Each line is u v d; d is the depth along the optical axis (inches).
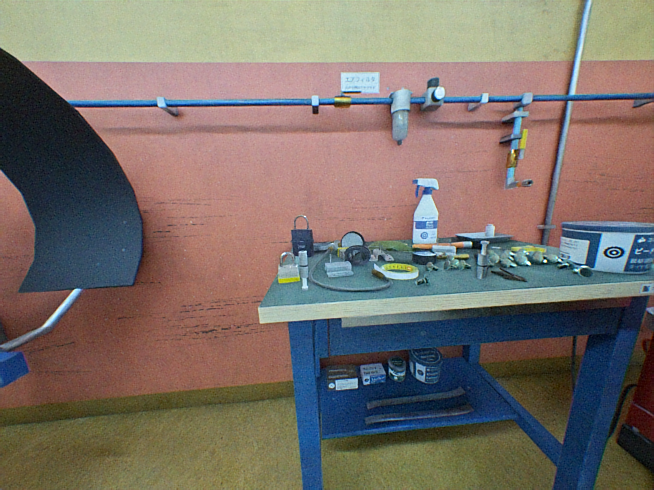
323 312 14.07
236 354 38.08
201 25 27.88
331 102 28.45
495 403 30.37
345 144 32.05
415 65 30.51
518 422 29.03
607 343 19.42
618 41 31.85
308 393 17.66
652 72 33.04
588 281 15.44
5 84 19.19
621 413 35.39
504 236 29.69
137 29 27.51
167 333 36.33
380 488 27.23
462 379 34.61
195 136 30.42
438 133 32.66
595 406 20.55
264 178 32.24
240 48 28.69
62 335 35.11
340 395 32.60
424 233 30.73
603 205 37.06
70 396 37.48
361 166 32.87
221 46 28.50
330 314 14.14
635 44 32.10
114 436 35.05
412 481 27.78
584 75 32.42
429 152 33.15
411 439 32.64
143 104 27.02
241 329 37.14
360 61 29.99
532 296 14.94
